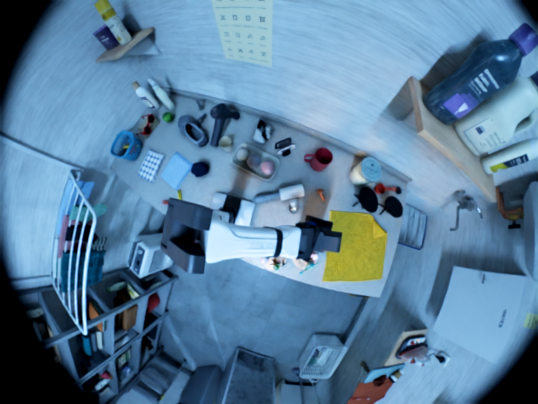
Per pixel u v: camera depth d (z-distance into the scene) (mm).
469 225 560
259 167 648
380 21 182
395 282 1007
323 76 400
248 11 249
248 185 628
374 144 593
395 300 884
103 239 501
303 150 692
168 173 604
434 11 98
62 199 243
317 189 647
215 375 725
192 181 610
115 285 573
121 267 734
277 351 1024
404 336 453
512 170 193
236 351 930
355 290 531
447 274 575
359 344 871
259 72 469
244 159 613
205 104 731
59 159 231
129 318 522
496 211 379
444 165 449
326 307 1228
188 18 272
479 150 189
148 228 1066
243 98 651
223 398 351
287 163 668
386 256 582
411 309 686
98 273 365
